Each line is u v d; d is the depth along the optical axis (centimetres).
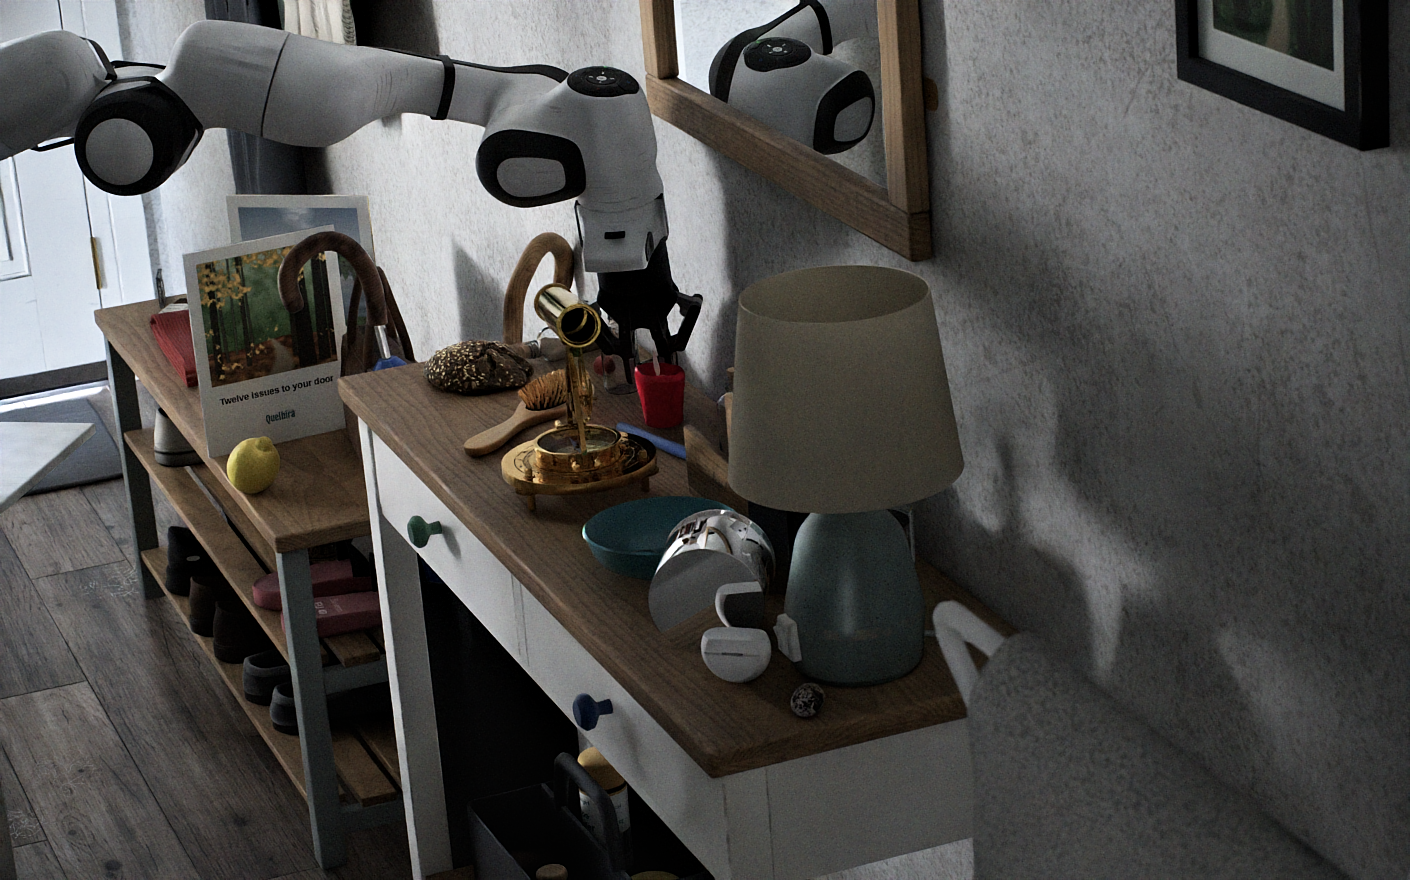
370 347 414.9
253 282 429.8
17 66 325.4
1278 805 244.0
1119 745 149.8
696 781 273.1
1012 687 157.9
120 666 490.3
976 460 283.9
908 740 272.5
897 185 282.2
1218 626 247.6
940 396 265.5
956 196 277.0
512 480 316.3
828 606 270.6
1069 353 262.5
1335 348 223.5
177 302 498.1
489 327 419.3
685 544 279.7
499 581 319.2
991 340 276.1
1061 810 153.2
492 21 392.2
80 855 431.4
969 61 269.4
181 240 601.3
